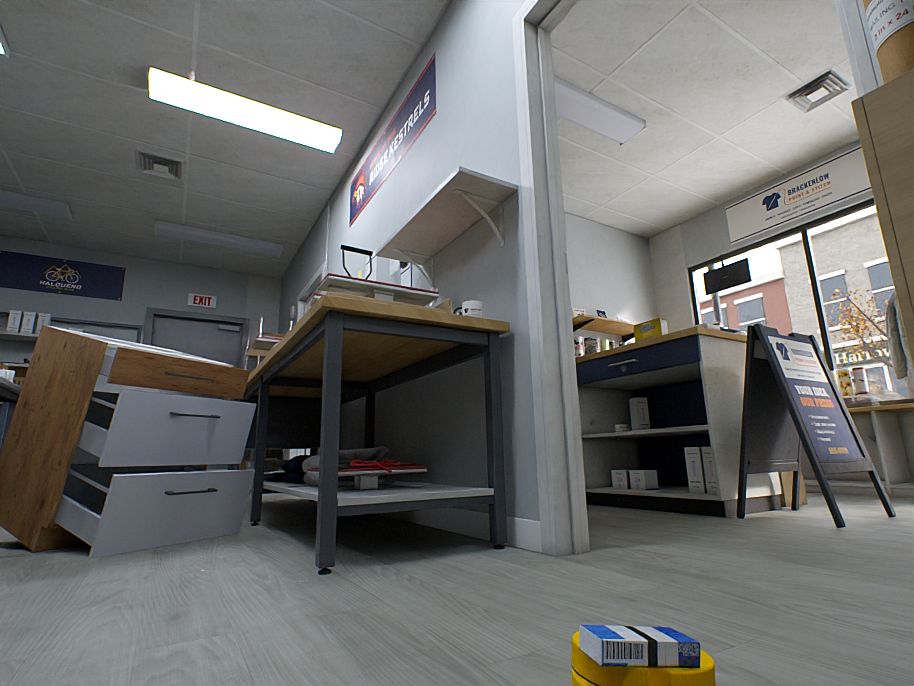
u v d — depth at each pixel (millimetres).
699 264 4962
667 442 3162
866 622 867
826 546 1552
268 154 3836
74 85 3096
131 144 3677
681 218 5049
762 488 2469
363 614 981
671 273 5199
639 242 5399
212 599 1115
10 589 1253
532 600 1048
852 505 2650
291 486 2067
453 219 2095
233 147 3741
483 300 2024
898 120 441
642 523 2160
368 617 961
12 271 5026
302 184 4259
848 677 661
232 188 4299
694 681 474
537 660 740
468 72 2339
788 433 2441
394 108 3212
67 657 796
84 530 1728
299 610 1017
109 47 2821
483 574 1291
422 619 941
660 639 491
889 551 1455
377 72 3050
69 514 1789
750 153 3970
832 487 3435
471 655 765
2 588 1265
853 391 3535
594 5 2631
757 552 1486
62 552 1779
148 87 3037
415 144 2835
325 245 4506
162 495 1834
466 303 1850
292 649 807
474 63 2295
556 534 1510
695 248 4980
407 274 2738
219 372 2196
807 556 1414
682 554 1483
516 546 1672
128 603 1099
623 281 5114
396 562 1468
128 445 1796
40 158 3814
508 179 1947
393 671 714
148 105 3283
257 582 1264
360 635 864
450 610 993
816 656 730
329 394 1436
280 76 3063
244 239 5219
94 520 1720
